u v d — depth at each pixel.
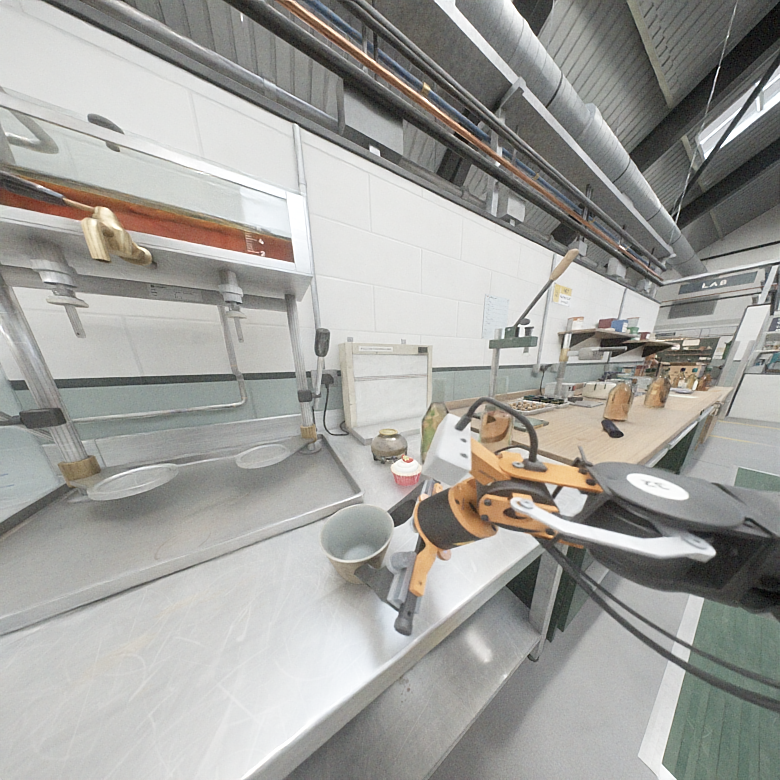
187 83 0.494
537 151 1.222
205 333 0.603
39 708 0.163
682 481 0.144
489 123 0.937
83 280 0.354
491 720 0.547
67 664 0.186
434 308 0.975
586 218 1.543
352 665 0.184
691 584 0.130
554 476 0.156
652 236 2.085
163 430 0.582
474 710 0.478
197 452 0.620
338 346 0.749
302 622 0.215
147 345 0.552
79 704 0.165
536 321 1.402
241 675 0.179
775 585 0.114
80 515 0.361
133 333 0.535
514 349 1.348
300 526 0.340
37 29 0.395
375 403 0.789
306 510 0.370
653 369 1.977
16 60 0.392
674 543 0.112
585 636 0.710
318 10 0.659
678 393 1.576
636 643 0.692
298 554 0.291
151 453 0.572
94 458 0.406
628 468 0.159
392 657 0.189
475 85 0.925
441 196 0.871
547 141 1.166
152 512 0.367
